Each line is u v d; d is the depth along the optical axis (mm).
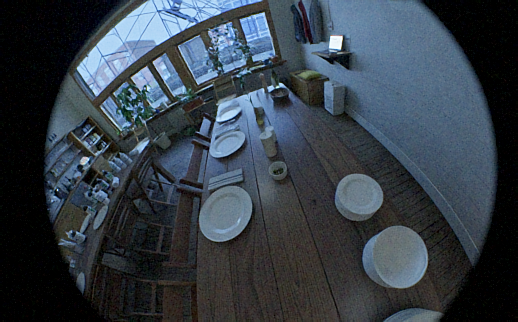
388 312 244
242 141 910
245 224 541
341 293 327
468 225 564
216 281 434
